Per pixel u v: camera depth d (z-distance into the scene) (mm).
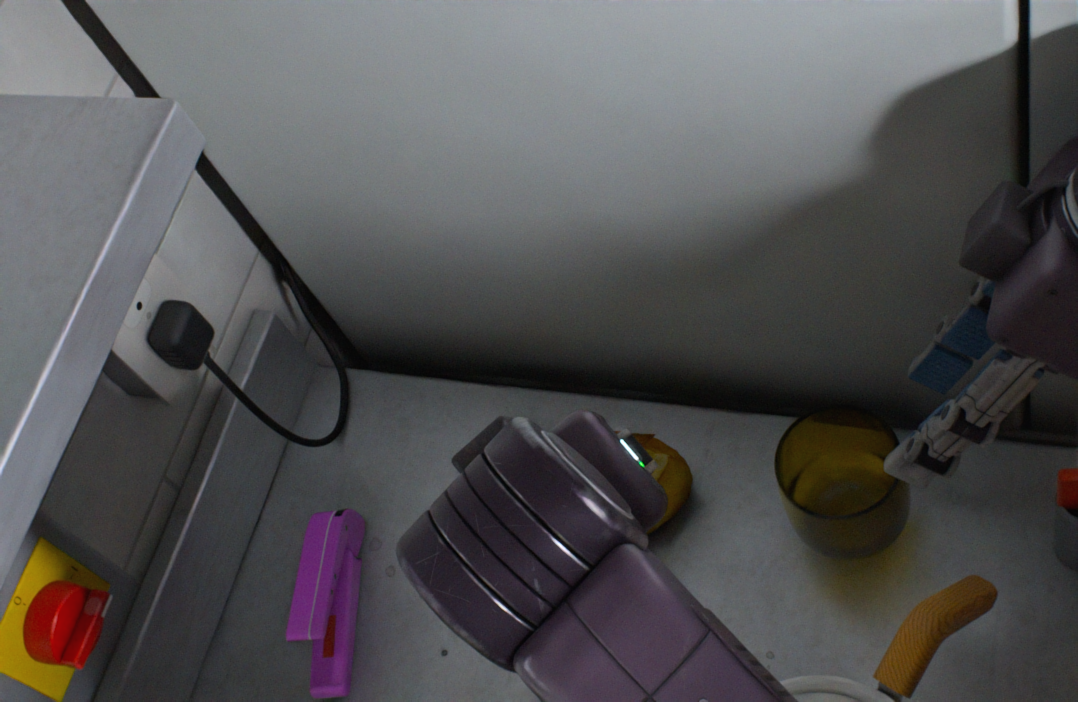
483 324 1030
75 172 549
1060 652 834
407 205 910
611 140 787
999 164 715
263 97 845
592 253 900
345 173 896
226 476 1006
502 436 506
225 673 992
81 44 857
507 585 484
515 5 708
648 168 801
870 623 876
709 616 491
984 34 638
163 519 974
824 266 840
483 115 799
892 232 791
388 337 1094
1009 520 883
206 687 991
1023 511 884
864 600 884
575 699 470
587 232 879
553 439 507
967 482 904
